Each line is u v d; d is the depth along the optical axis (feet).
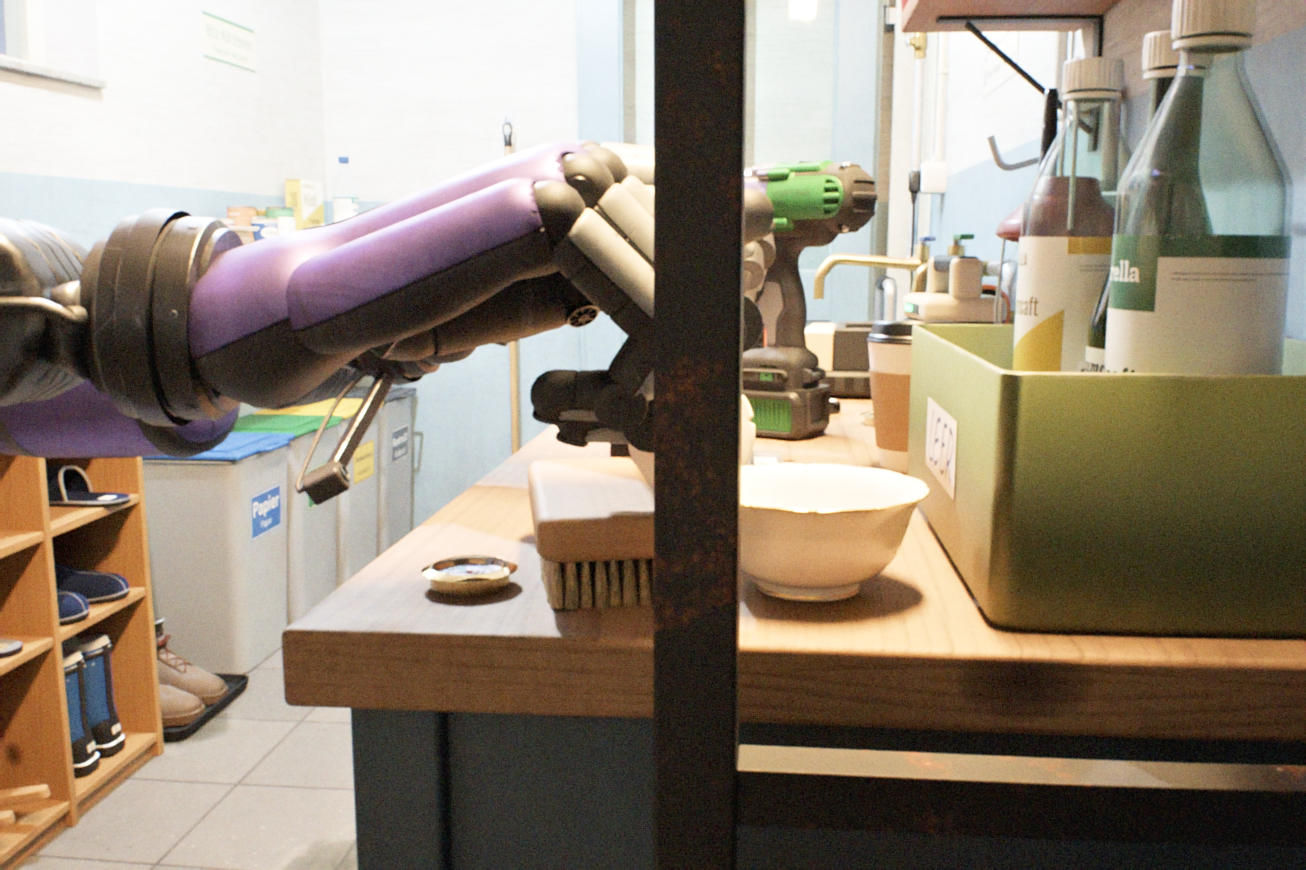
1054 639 1.591
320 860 6.402
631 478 1.971
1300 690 1.511
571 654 1.590
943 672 1.548
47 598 6.495
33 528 6.434
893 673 1.555
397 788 1.680
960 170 7.257
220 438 2.935
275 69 11.439
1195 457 1.554
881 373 2.698
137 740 7.535
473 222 1.436
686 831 1.405
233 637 9.065
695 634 1.364
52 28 8.450
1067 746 1.611
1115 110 3.713
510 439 13.047
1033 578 1.596
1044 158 3.446
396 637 1.609
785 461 2.796
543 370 12.887
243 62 10.749
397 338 1.512
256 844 6.566
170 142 9.509
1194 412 1.545
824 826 1.402
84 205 8.343
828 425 3.312
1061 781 1.373
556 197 1.440
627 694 1.592
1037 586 1.597
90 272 1.547
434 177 12.648
